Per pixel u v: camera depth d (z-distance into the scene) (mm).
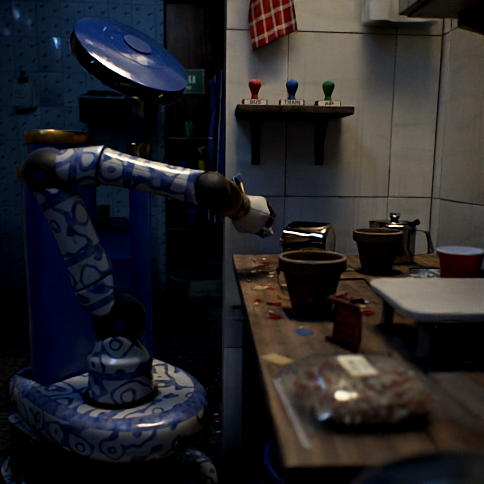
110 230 3307
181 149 5928
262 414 1620
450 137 1431
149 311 1325
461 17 965
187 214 5522
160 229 3781
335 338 759
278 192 1518
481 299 728
